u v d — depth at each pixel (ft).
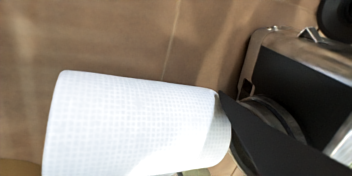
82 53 0.271
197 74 0.370
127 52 0.295
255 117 0.198
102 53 0.282
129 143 0.205
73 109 0.183
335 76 0.227
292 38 0.292
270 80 0.320
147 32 0.290
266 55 0.320
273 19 0.368
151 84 0.263
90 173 0.197
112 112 0.201
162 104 0.239
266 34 0.327
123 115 0.206
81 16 0.247
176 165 0.251
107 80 0.229
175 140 0.233
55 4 0.230
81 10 0.243
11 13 0.220
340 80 0.223
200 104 0.269
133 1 0.260
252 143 0.173
